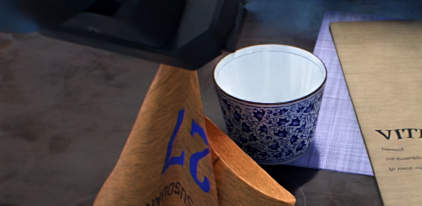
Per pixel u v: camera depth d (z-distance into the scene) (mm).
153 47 363
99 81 675
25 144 603
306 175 590
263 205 513
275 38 746
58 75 679
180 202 513
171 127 473
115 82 675
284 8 794
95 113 638
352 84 680
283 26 765
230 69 603
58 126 622
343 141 623
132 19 331
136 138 471
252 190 509
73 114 636
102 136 615
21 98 650
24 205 550
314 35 754
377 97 666
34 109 638
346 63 706
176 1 355
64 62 695
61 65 691
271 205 513
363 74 693
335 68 707
